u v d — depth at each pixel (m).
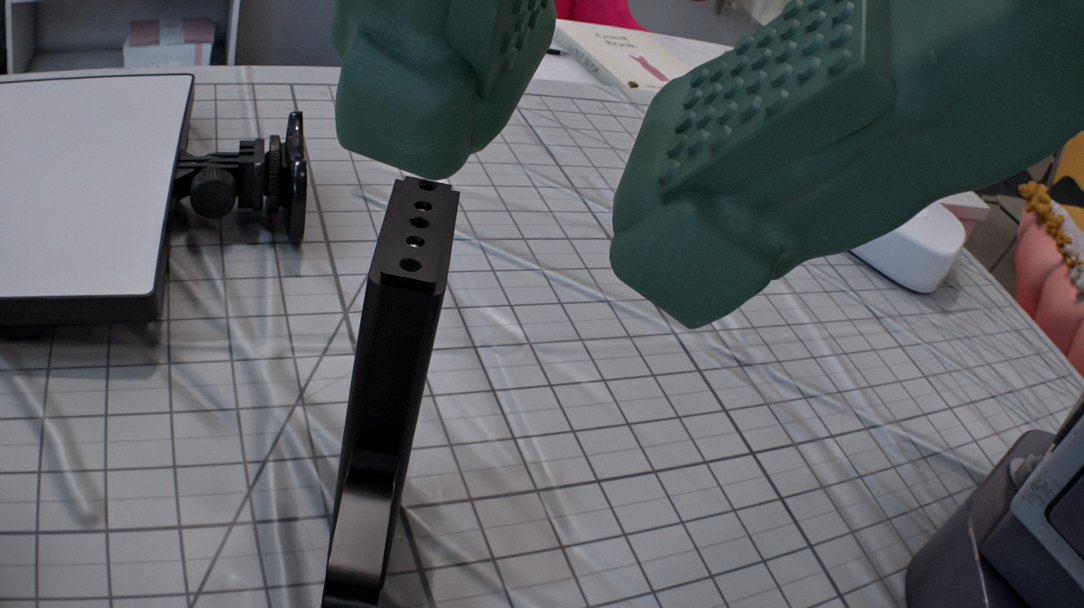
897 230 0.457
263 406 0.280
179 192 0.339
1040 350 0.463
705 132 0.081
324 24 2.606
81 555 0.211
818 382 0.370
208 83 0.466
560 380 0.329
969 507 0.254
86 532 0.218
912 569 0.275
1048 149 0.059
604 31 1.266
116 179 0.321
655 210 0.084
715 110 0.083
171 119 0.369
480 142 0.086
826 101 0.065
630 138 0.536
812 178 0.073
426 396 0.305
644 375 0.344
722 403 0.342
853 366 0.388
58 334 0.278
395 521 0.221
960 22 0.057
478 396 0.311
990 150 0.062
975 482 0.337
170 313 0.304
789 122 0.069
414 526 0.256
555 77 1.099
